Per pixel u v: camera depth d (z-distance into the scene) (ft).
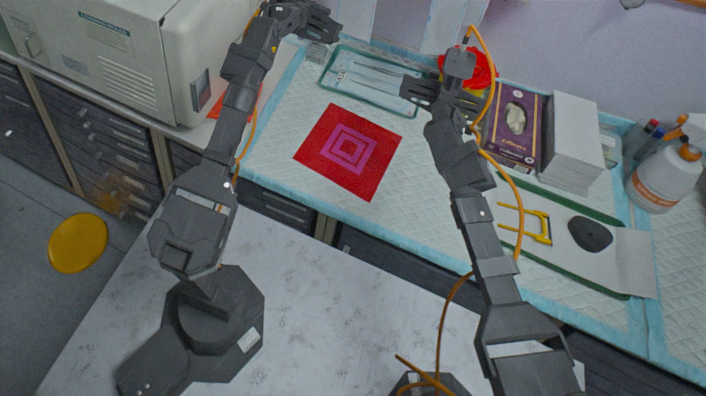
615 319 3.071
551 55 4.031
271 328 3.107
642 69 3.749
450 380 2.902
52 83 4.685
